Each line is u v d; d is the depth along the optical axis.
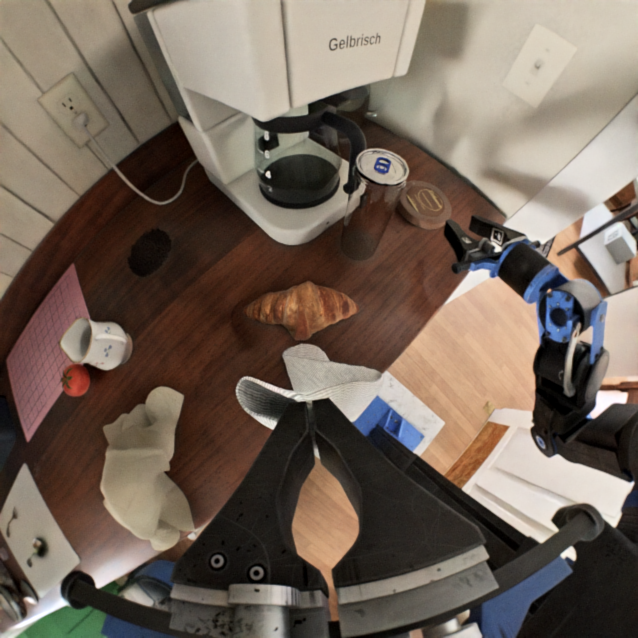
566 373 0.147
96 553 0.205
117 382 0.294
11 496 0.205
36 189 0.208
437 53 0.231
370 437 0.650
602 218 1.252
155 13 0.077
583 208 0.222
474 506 0.185
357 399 0.241
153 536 0.187
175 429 0.278
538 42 0.112
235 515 0.054
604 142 0.134
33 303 0.313
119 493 0.173
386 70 0.143
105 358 0.251
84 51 0.121
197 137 0.247
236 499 0.059
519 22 0.108
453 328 1.230
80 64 0.132
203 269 0.339
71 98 0.158
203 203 0.375
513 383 1.134
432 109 0.332
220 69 0.105
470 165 0.367
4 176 0.148
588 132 0.149
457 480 0.888
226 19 0.065
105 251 0.357
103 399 0.286
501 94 0.216
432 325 1.236
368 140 0.416
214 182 0.362
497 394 1.122
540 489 0.499
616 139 0.117
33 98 0.115
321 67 0.113
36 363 0.295
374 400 0.689
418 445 0.656
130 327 0.317
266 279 0.333
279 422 0.094
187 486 0.257
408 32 0.111
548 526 0.361
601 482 0.313
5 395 0.275
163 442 0.242
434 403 1.127
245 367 0.301
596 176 0.174
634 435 0.078
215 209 0.370
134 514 0.176
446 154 0.392
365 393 0.258
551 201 0.267
